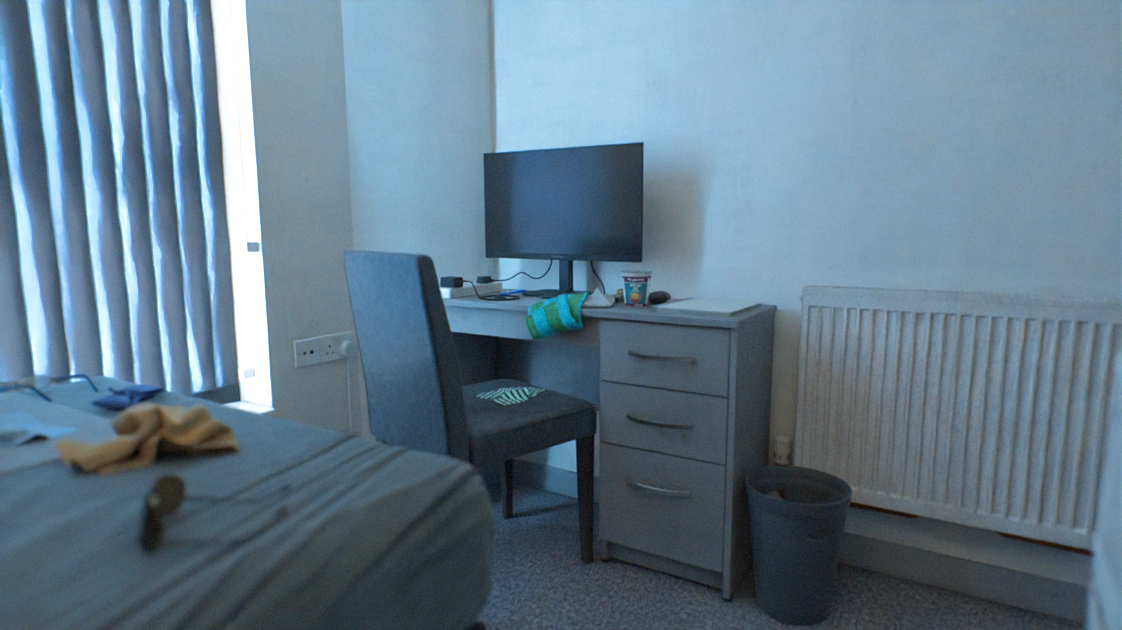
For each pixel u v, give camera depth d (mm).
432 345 1527
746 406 1764
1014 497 1639
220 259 1916
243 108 1921
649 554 1899
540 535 2131
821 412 1854
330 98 2129
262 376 2030
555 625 1655
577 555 2002
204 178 1868
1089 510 1558
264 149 1943
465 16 2297
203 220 1857
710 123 2011
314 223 2109
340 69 2154
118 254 1681
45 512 820
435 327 1520
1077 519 1578
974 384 1654
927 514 1740
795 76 1870
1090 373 1531
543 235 2197
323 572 737
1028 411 1599
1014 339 1599
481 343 2369
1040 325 1564
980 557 1775
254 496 862
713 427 1710
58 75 1551
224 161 1999
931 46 1694
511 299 2085
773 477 1816
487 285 2293
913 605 1739
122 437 985
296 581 710
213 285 1910
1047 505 1606
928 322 1684
